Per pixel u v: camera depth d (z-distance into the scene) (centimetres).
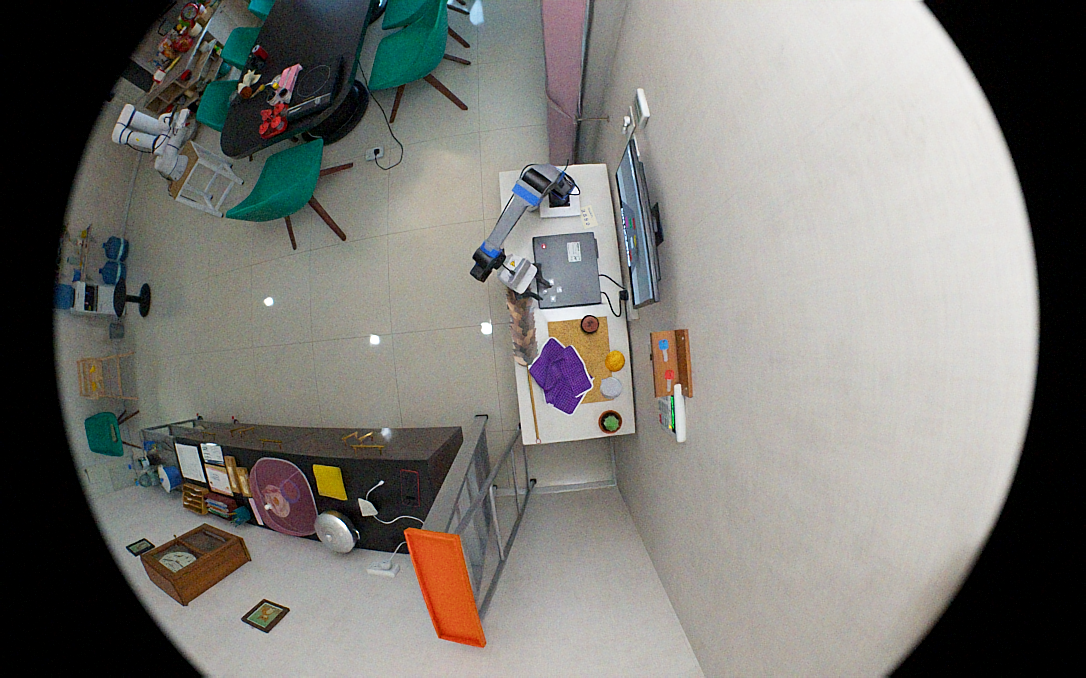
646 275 94.9
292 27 167.6
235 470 144.6
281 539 138.8
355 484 146.1
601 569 129.2
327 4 167.9
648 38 75.8
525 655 80.6
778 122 38.3
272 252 236.7
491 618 100.7
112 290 210.4
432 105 239.5
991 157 8.6
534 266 135.4
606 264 153.7
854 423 30.6
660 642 79.1
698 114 62.0
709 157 62.0
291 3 169.3
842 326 33.2
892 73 16.2
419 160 237.8
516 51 240.8
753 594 48.0
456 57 226.9
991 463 9.9
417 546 85.0
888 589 17.9
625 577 120.7
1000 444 9.3
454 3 244.1
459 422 231.3
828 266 34.8
